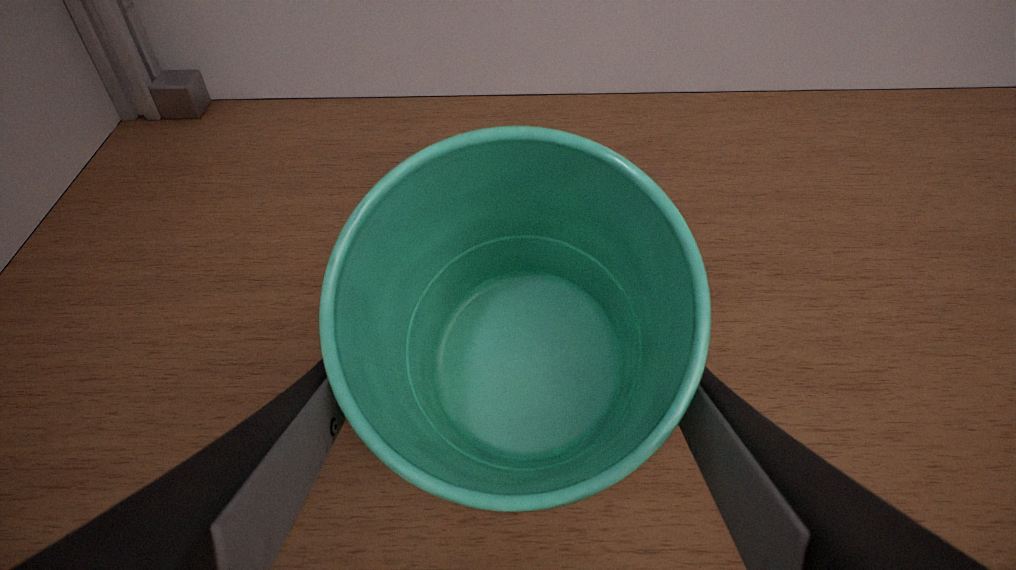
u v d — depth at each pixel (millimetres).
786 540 86
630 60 499
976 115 487
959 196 420
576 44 490
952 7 471
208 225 413
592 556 263
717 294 363
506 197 167
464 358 223
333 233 406
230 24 480
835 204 417
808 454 101
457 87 515
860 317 350
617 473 120
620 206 149
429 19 478
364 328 150
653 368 163
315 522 275
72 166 448
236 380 328
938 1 468
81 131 457
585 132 480
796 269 376
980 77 508
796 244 391
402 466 122
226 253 394
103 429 309
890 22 479
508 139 138
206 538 81
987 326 344
